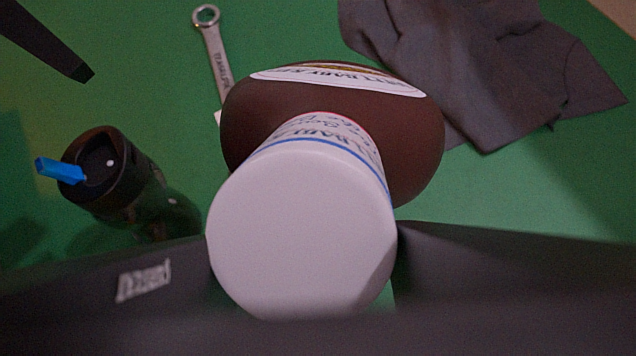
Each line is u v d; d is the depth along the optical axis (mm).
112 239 469
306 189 85
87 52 594
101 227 477
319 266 89
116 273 52
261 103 166
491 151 467
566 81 491
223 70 543
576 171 447
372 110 157
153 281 62
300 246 88
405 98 175
